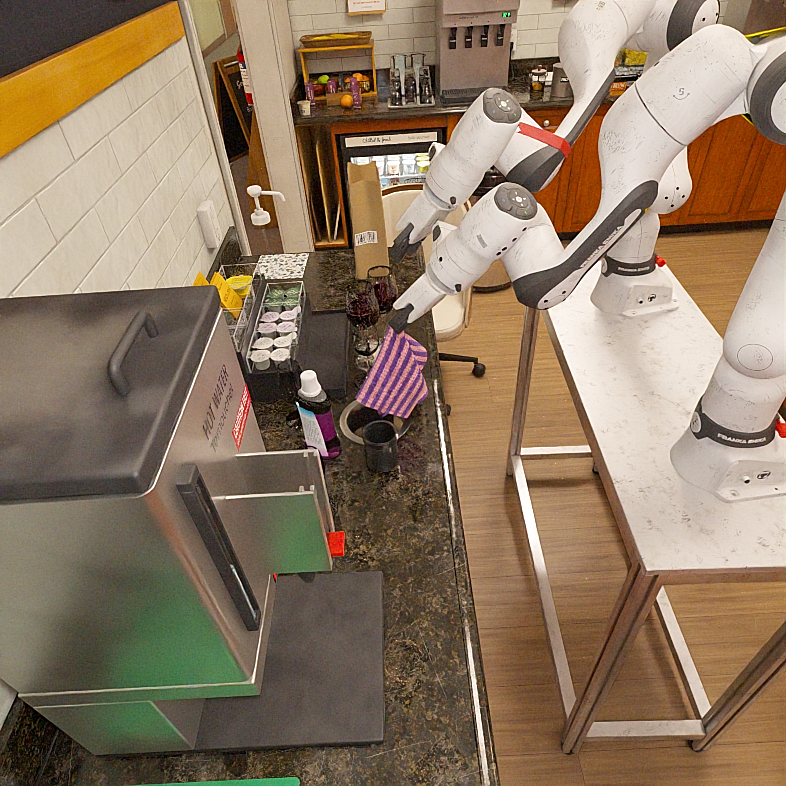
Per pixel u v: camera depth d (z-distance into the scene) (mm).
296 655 850
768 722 1556
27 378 471
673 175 1165
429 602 918
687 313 1432
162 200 1314
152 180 1266
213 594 512
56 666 576
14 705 736
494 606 1856
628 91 728
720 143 3320
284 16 3177
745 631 1749
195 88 1612
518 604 1857
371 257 1698
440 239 919
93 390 454
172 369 469
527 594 1882
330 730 770
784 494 990
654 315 1434
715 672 1663
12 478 386
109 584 475
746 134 3290
